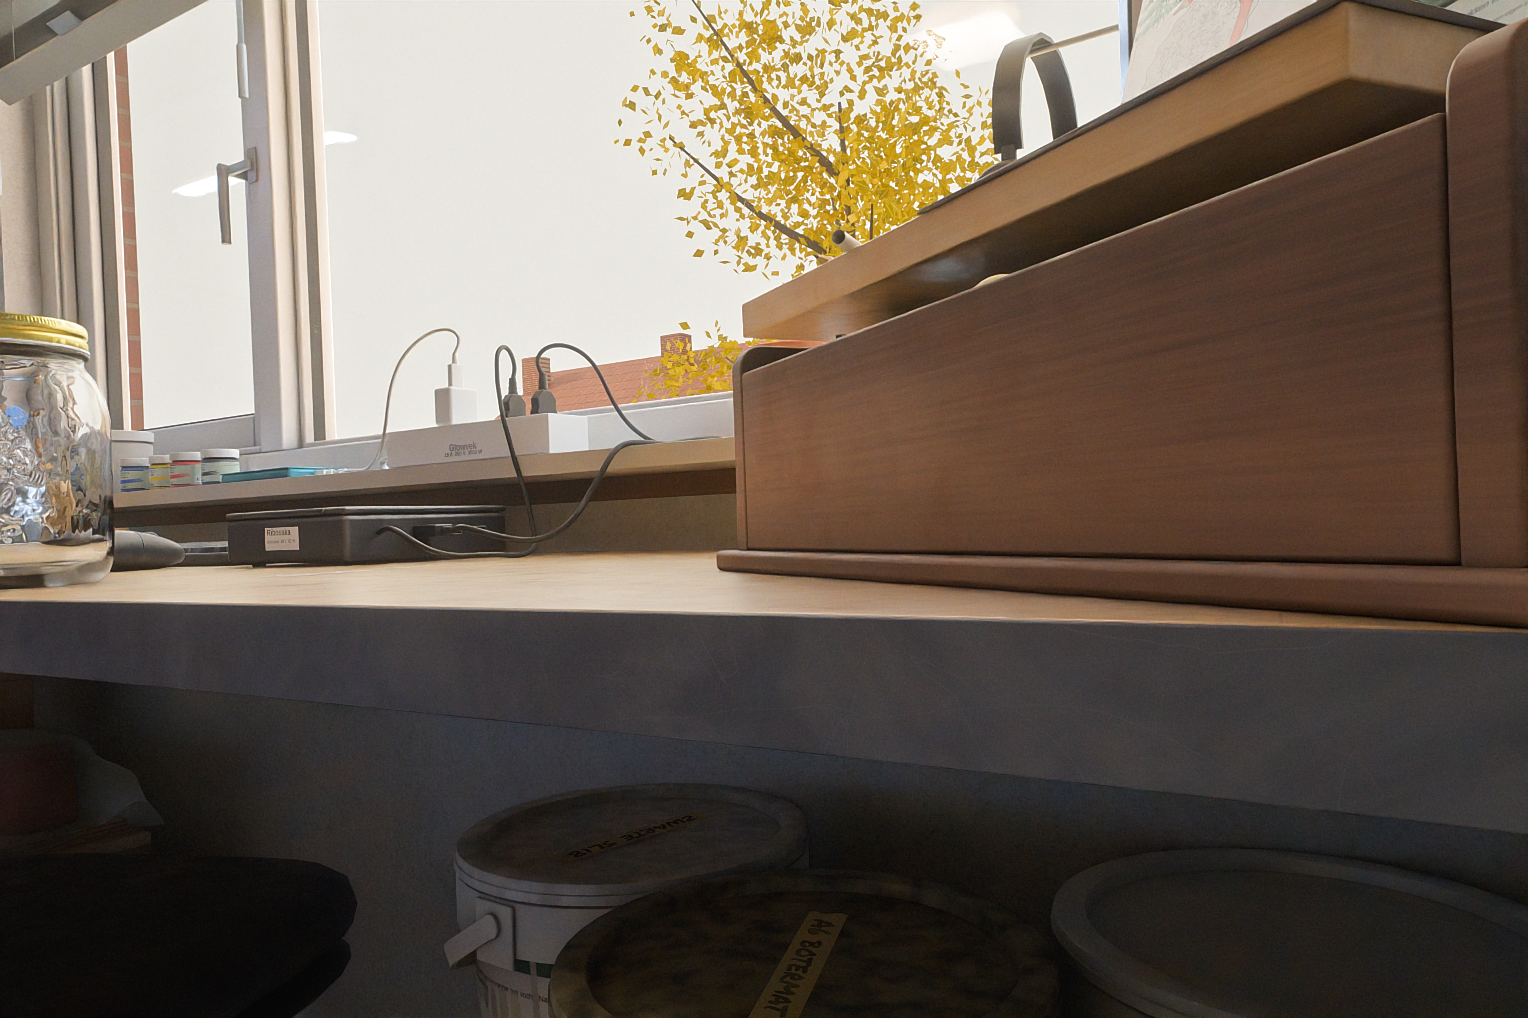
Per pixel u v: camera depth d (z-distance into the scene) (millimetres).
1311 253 231
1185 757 215
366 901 1360
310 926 832
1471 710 189
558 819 914
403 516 944
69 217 1928
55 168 1925
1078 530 300
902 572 370
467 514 1004
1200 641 213
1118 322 283
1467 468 202
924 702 247
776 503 485
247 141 1632
